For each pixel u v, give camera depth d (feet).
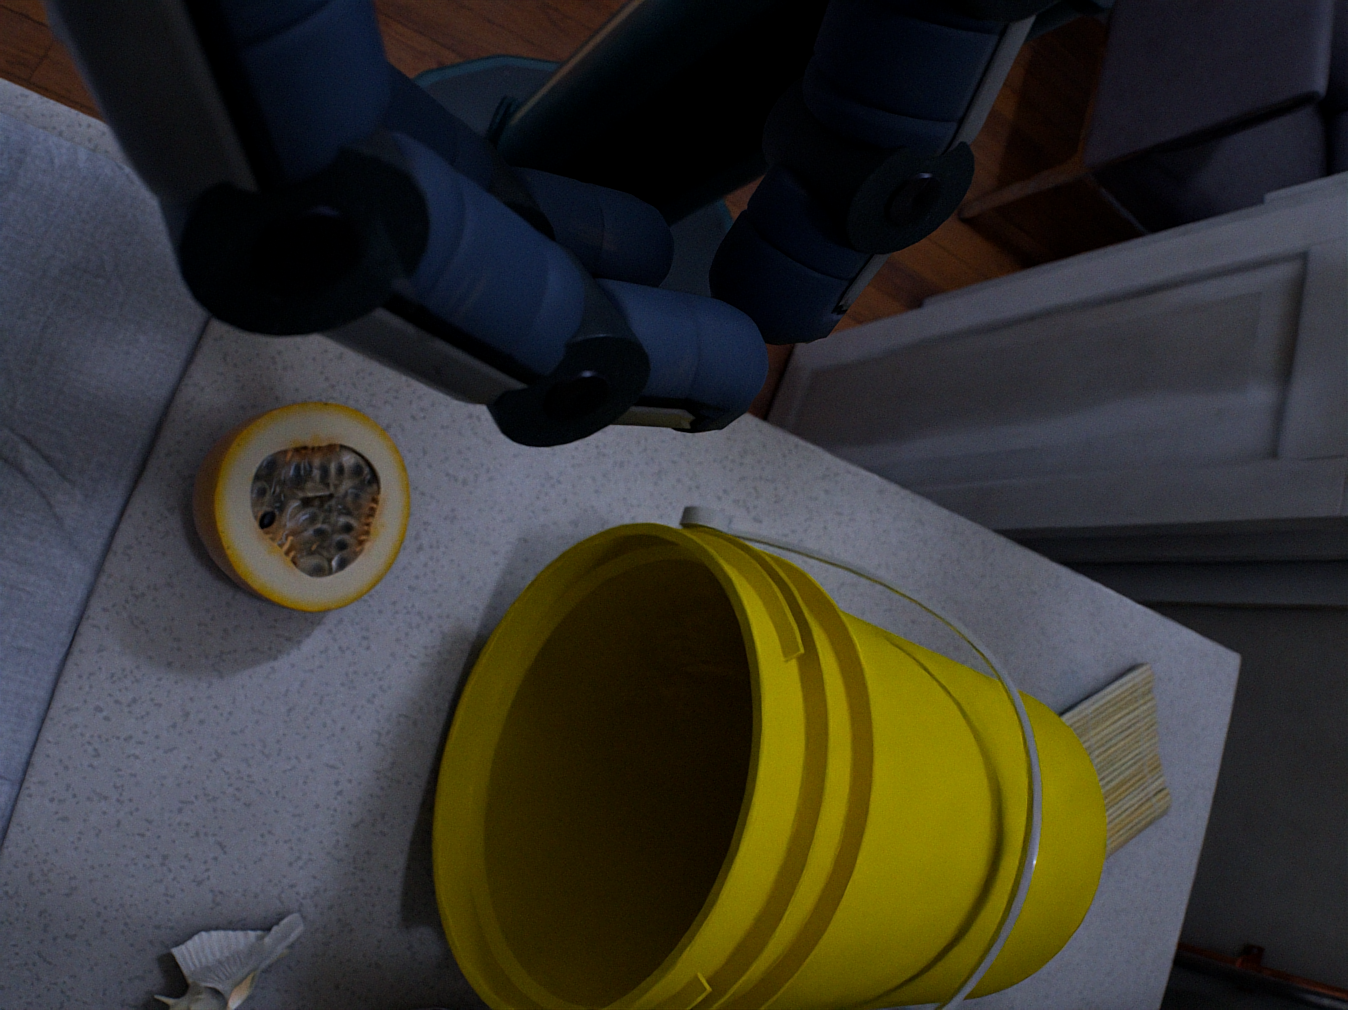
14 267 0.962
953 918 0.951
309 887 1.111
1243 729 2.832
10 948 0.928
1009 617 1.771
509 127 3.410
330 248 0.176
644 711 1.312
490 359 0.227
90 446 1.003
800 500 1.528
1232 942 2.576
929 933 0.937
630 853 1.264
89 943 0.973
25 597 0.959
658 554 1.077
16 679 0.950
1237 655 2.218
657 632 1.246
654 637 1.252
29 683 0.957
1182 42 4.841
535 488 1.299
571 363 0.245
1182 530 2.816
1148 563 3.288
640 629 1.236
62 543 0.984
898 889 0.884
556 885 1.158
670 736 1.342
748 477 1.479
